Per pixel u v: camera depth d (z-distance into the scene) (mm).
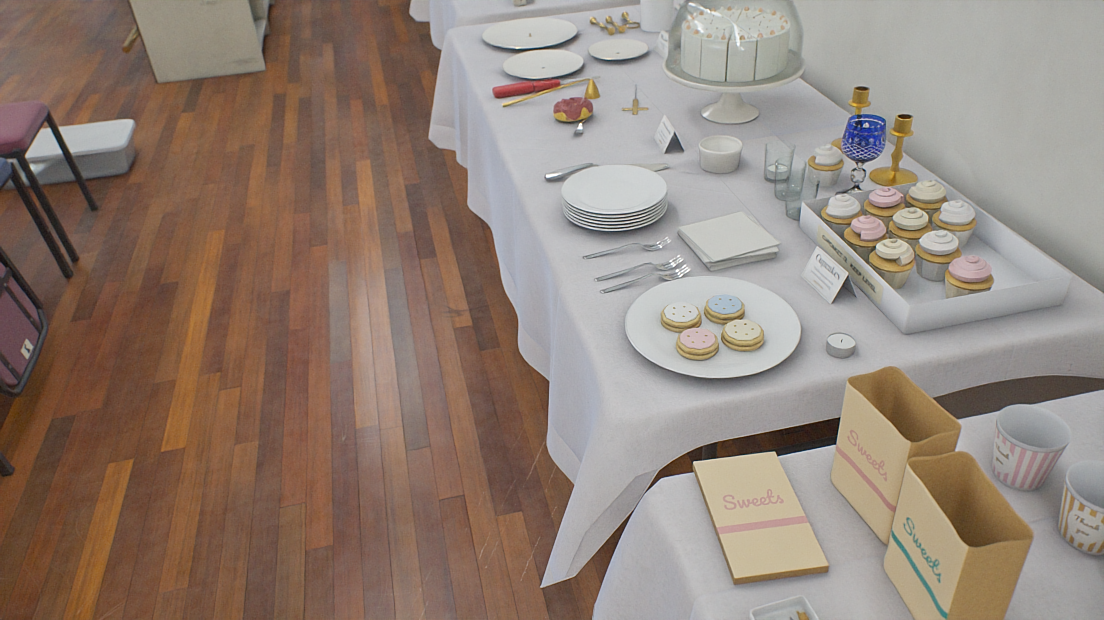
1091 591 875
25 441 2278
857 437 933
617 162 1753
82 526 2022
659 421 1123
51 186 3565
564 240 1506
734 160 1674
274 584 1852
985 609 795
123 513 2047
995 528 804
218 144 3842
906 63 1733
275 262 2968
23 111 3000
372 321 2643
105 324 2709
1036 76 1404
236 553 1927
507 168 1785
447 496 2030
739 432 1170
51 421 2338
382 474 2102
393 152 3676
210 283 2877
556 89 2034
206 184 3509
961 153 1615
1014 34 1436
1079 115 1333
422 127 3885
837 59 1986
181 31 4444
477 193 2287
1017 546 748
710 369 1171
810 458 1043
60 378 2493
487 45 2421
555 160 1778
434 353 2492
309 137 3857
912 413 933
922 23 1663
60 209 3387
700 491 1009
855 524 958
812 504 984
